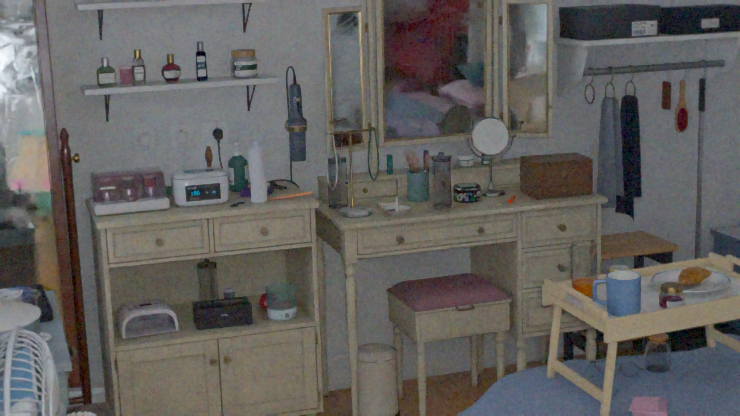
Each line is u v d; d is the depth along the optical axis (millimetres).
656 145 4831
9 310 1982
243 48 4230
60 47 4036
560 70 4598
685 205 4930
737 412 2816
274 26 4250
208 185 3937
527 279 4240
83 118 4106
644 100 4773
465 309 4173
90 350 4273
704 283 3012
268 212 3920
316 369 4098
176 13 4134
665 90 4640
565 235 4257
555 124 4671
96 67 4086
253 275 4376
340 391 4568
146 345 3893
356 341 4092
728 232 4845
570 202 4215
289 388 4087
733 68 4873
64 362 2656
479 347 4689
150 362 3916
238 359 4009
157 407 3954
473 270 4623
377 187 4336
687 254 4980
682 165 4888
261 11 4225
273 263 4391
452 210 4133
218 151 4248
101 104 4115
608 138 4565
